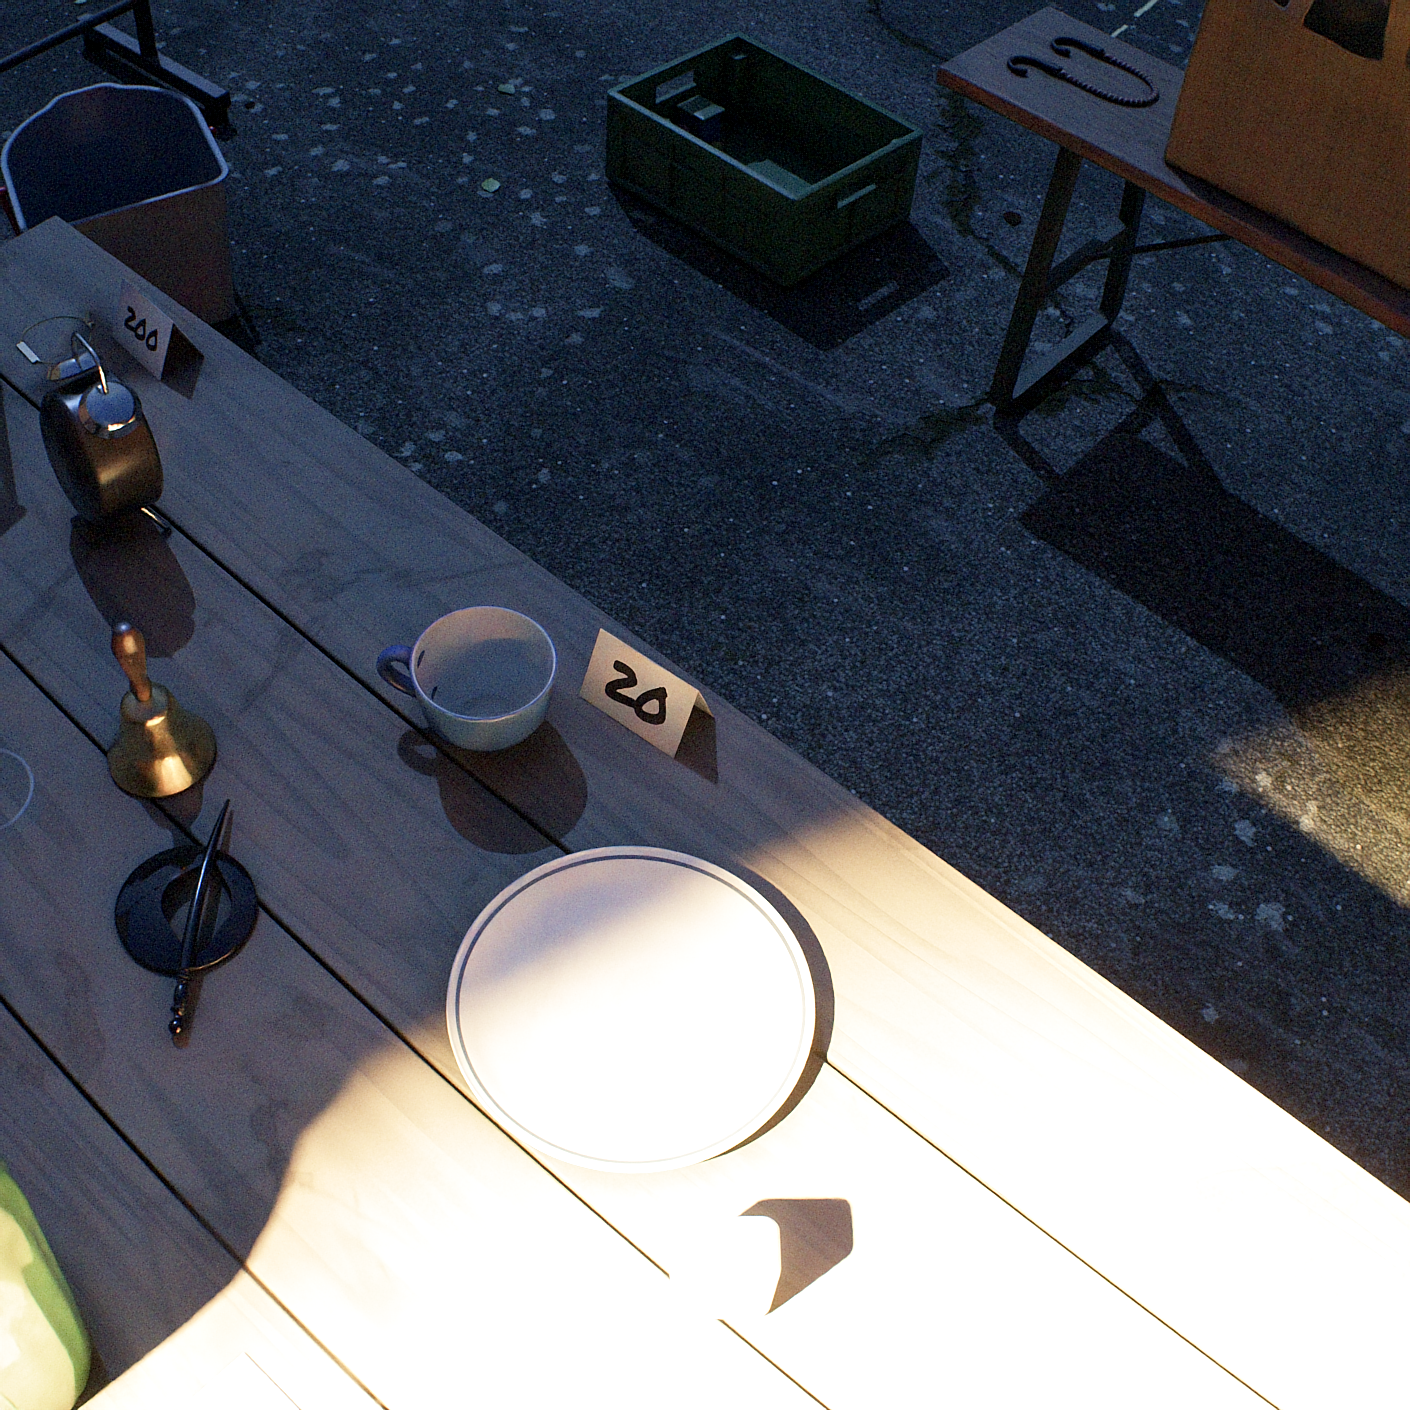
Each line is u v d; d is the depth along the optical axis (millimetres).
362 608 1099
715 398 2341
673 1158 859
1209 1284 844
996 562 2179
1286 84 1798
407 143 2702
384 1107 886
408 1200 855
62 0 3005
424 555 1130
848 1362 814
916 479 2264
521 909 951
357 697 1054
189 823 990
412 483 1171
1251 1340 825
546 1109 881
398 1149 872
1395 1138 1698
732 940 951
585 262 2518
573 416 2304
